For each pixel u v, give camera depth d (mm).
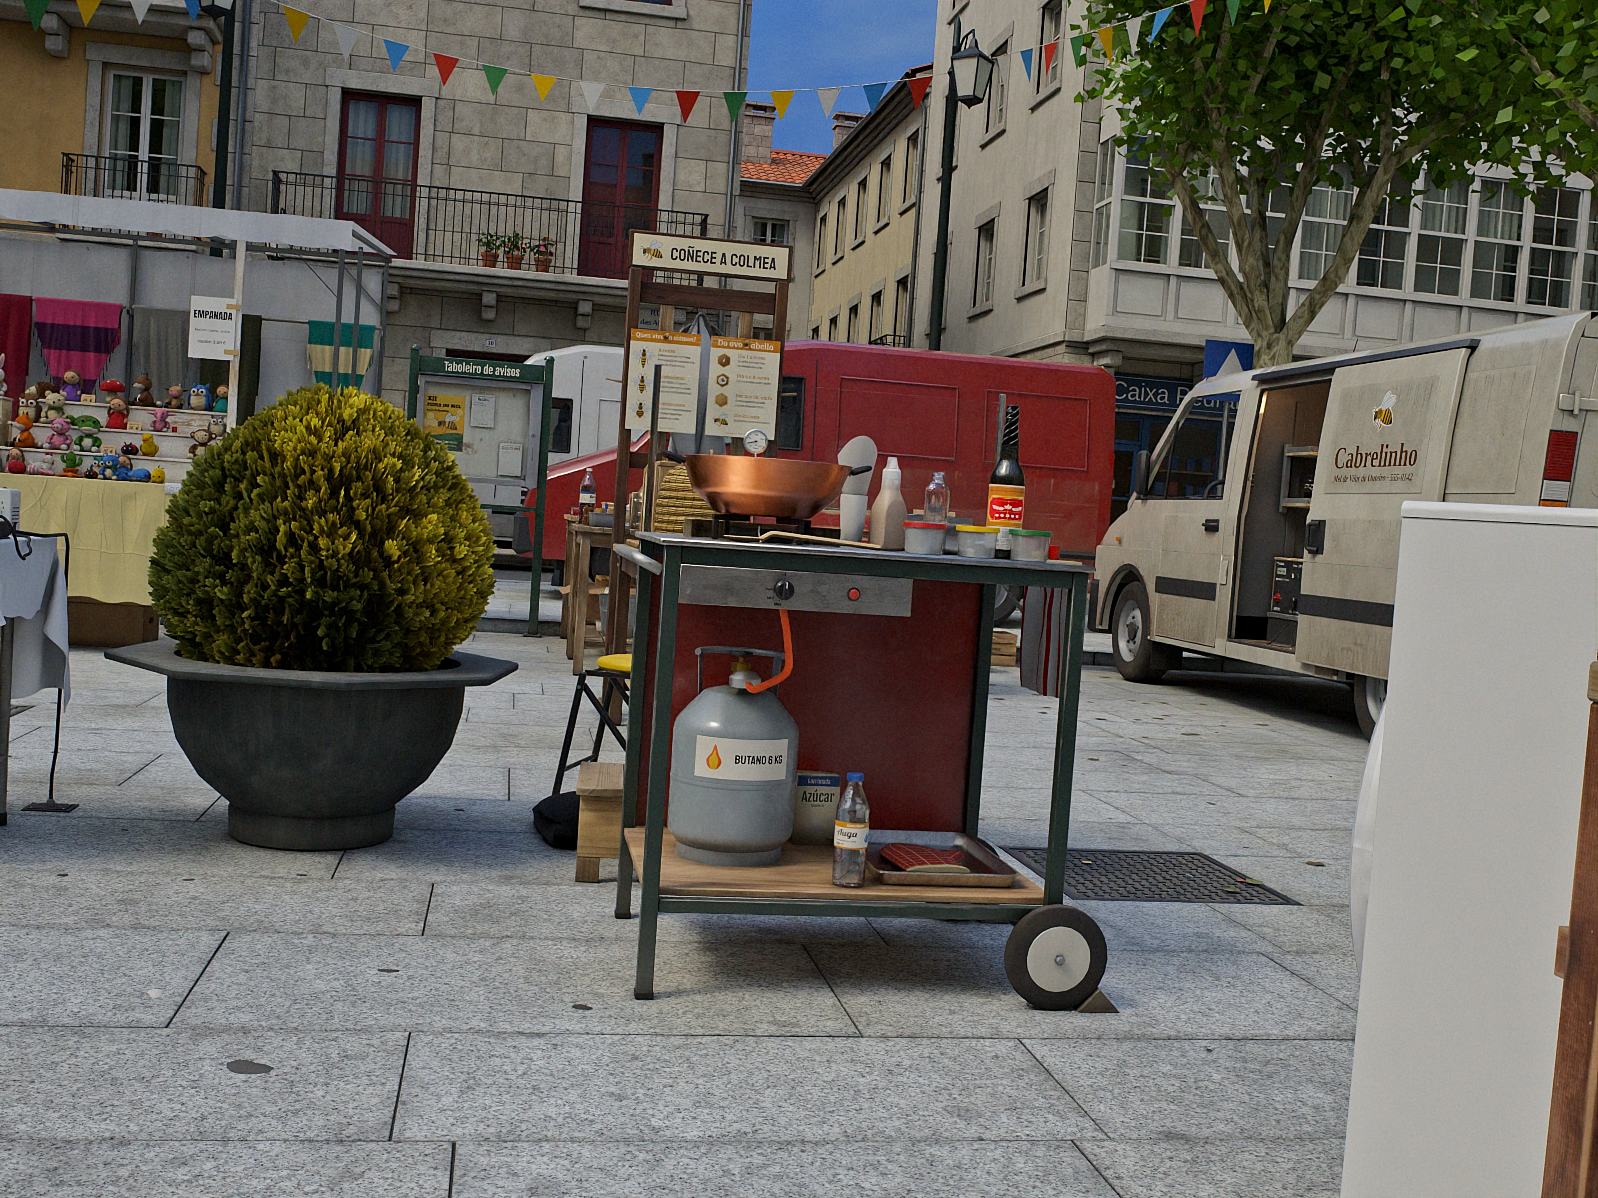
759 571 2879
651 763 2867
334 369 7764
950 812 3587
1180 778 6122
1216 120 14957
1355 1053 1955
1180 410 9775
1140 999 3110
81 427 7913
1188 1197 2174
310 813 3849
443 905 3454
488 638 10143
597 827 3755
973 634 3571
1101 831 4890
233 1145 2123
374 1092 2350
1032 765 6203
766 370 6794
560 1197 2038
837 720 3527
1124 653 10406
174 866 3627
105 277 9970
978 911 2998
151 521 7728
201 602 3755
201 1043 2500
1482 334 6830
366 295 10260
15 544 3489
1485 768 1851
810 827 3386
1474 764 1860
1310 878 4392
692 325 6882
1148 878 4262
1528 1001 1814
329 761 3736
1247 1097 2592
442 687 3914
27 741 5136
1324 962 3489
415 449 3918
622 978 3012
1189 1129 2431
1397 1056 1918
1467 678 1867
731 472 3029
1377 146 15536
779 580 2887
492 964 3043
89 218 7370
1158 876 4297
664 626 2855
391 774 3858
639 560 2885
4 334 9784
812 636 3505
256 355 10060
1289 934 3729
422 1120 2258
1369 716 7370
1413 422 7073
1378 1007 1936
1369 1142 1941
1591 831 1263
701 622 3459
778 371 6803
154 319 9973
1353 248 15292
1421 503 1911
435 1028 2653
